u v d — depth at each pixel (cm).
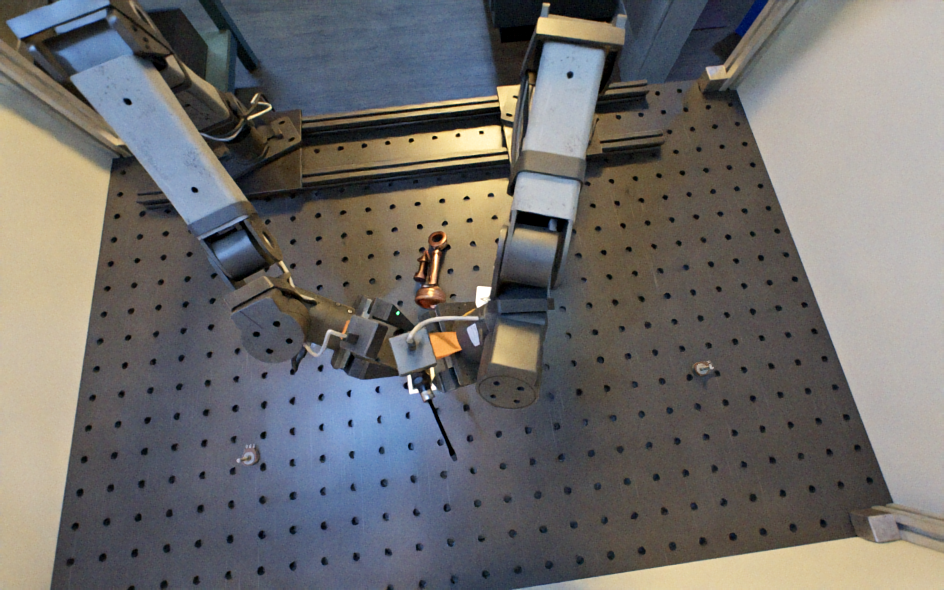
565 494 63.6
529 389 34.9
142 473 64.5
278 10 189.0
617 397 67.7
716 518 62.6
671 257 74.8
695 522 62.4
